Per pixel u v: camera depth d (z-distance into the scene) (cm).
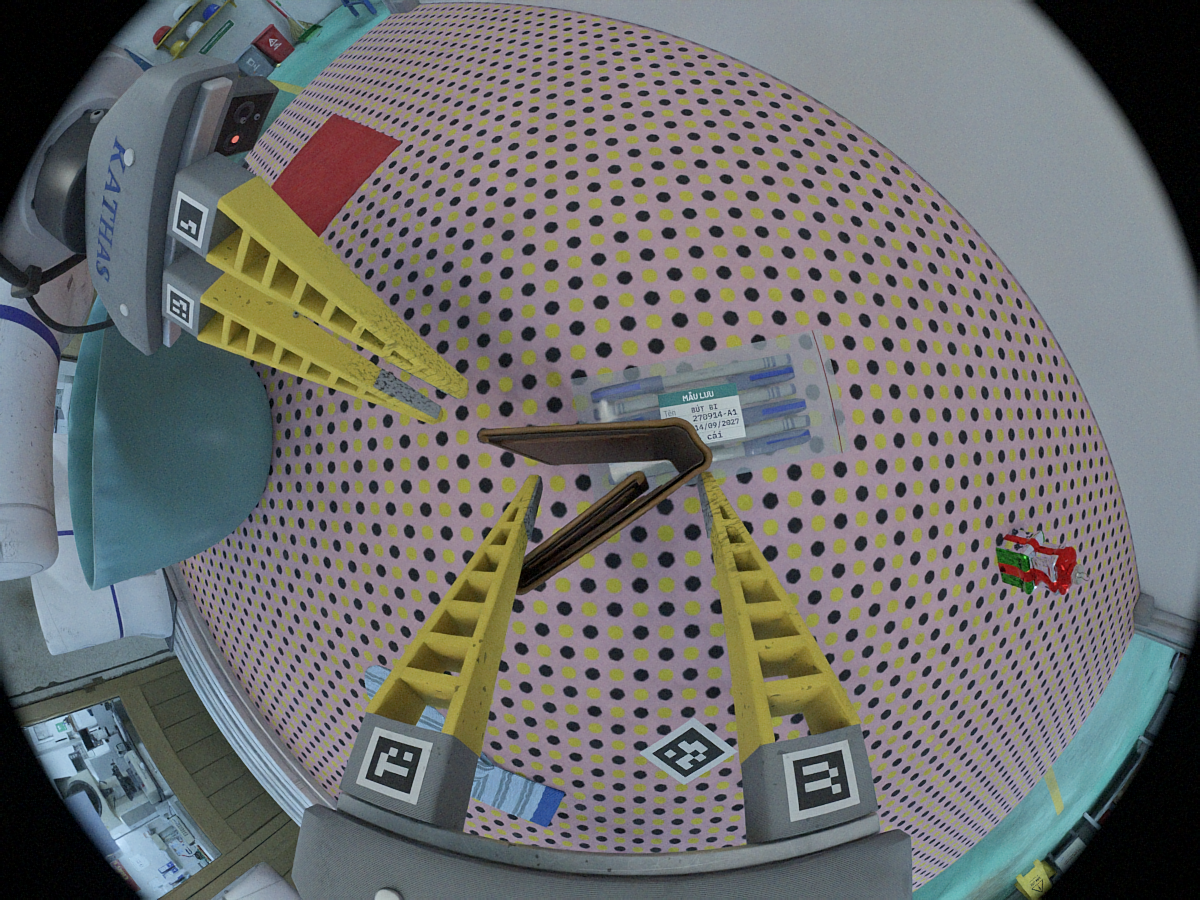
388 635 32.4
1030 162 10.9
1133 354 9.7
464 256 31.7
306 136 38.9
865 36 14.2
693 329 28.2
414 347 12.1
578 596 29.3
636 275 29.0
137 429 15.6
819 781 5.0
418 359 12.1
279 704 36.5
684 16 24.7
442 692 8.2
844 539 25.8
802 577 26.3
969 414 23.5
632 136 29.3
